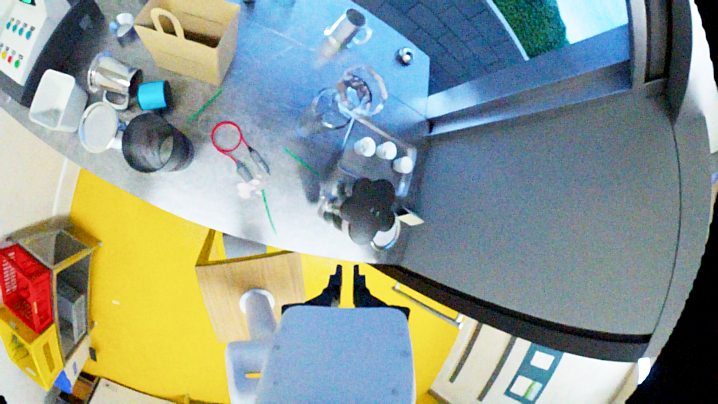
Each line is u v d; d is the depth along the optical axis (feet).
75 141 1.112
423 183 2.495
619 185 0.481
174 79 1.556
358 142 2.037
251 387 0.793
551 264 0.808
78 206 2.880
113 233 3.195
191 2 1.208
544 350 2.905
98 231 3.026
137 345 2.696
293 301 2.152
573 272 0.616
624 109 0.494
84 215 2.921
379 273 5.639
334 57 2.204
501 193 1.484
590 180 0.729
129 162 0.868
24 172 1.415
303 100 1.996
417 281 1.911
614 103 0.581
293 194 1.839
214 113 1.669
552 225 0.930
